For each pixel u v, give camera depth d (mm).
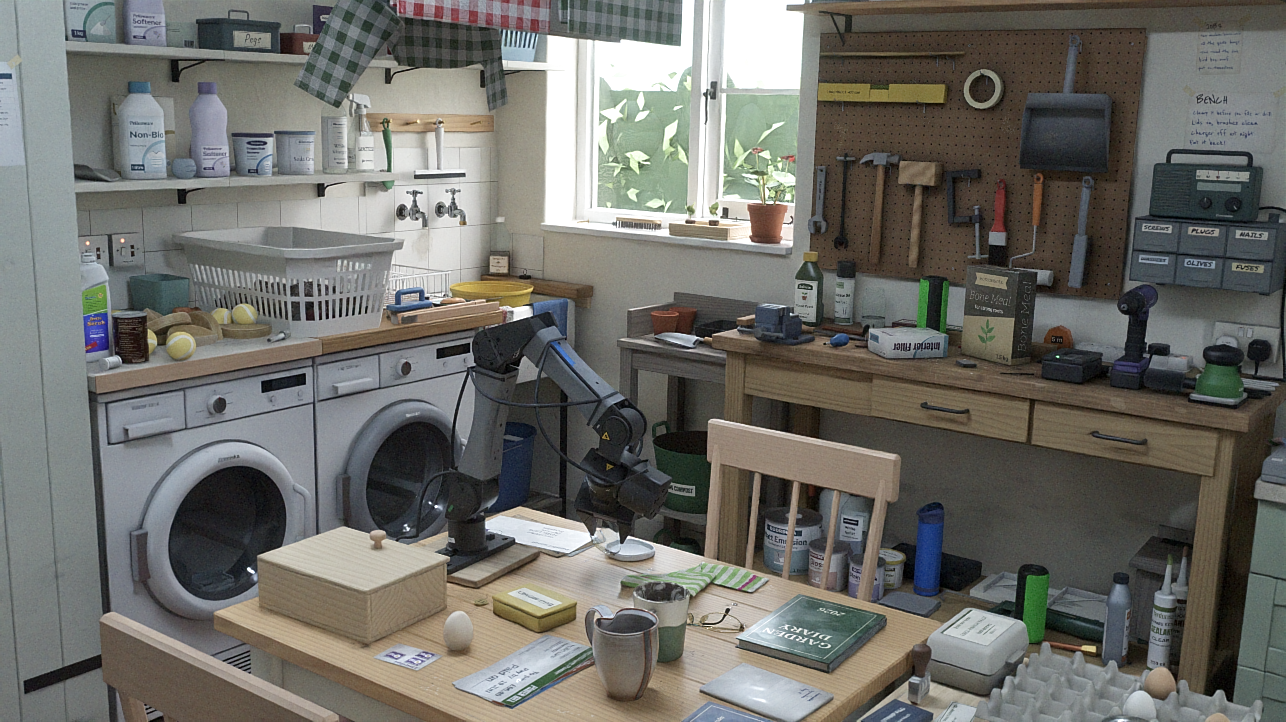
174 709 1435
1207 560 2838
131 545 2957
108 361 2852
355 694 1838
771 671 1777
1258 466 3124
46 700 2839
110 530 2916
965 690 1772
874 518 2333
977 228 3502
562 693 1694
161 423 2951
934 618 3337
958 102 3513
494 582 2082
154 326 3112
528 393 4696
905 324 3603
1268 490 2637
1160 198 3143
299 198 3939
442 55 3168
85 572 2873
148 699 1467
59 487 2794
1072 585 3544
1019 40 3386
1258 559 2688
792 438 2431
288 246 3785
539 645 1834
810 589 2087
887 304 3761
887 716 1664
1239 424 2728
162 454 2998
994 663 1748
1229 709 1696
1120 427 2902
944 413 3159
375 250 3385
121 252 3438
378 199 4187
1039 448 3544
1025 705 1666
